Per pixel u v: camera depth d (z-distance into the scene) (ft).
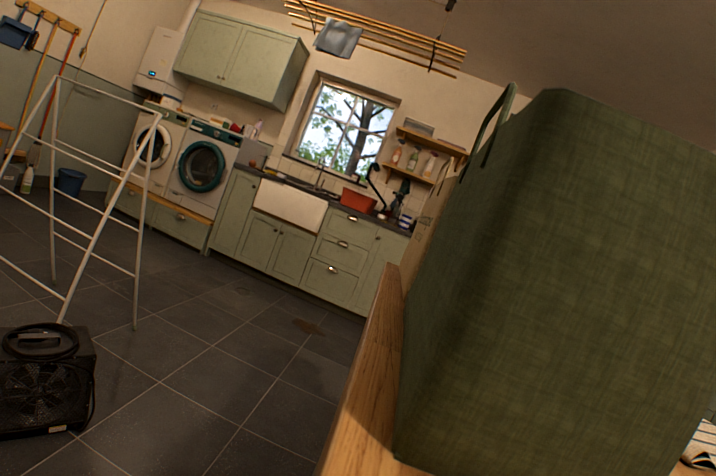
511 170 0.573
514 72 8.848
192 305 6.212
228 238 9.031
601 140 0.507
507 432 0.538
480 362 0.541
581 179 0.514
